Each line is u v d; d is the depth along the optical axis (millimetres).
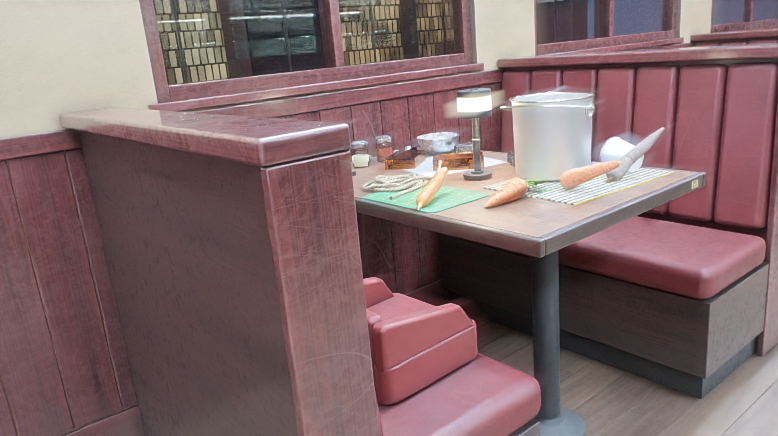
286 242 861
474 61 2697
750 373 2076
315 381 931
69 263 1761
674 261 1887
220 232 1091
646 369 2087
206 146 948
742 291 1965
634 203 1486
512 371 1351
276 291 970
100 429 1888
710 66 2084
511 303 2449
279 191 841
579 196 1562
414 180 1815
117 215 1607
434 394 1290
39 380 1758
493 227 1387
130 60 1787
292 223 862
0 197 1628
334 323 937
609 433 1835
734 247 1953
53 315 1755
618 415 1915
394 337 1223
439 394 1288
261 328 1051
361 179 2010
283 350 1002
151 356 1679
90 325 1823
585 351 2270
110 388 1889
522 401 1286
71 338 1795
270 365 1058
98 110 1666
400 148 2476
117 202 1577
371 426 1019
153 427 1864
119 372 1899
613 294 2071
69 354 1799
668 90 2201
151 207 1367
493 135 2816
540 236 1300
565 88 2527
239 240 1035
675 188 1606
